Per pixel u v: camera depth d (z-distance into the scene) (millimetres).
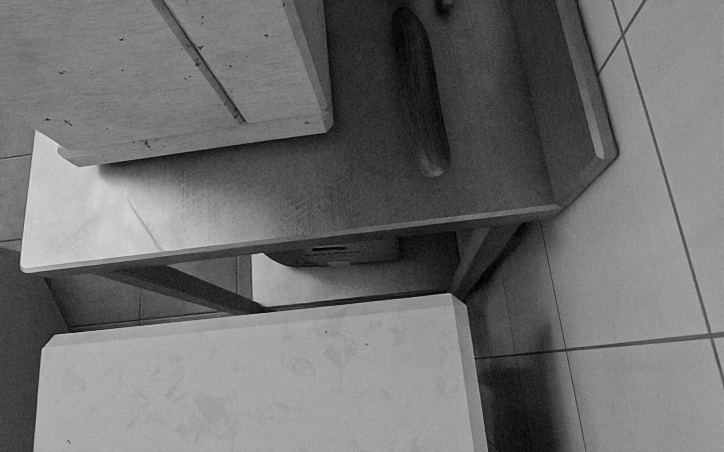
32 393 1058
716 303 242
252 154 476
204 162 479
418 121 426
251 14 295
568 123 372
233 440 423
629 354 347
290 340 442
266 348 442
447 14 497
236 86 367
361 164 461
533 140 449
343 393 425
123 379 448
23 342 1137
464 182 445
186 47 320
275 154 473
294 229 450
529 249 586
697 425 271
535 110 449
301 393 428
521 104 461
